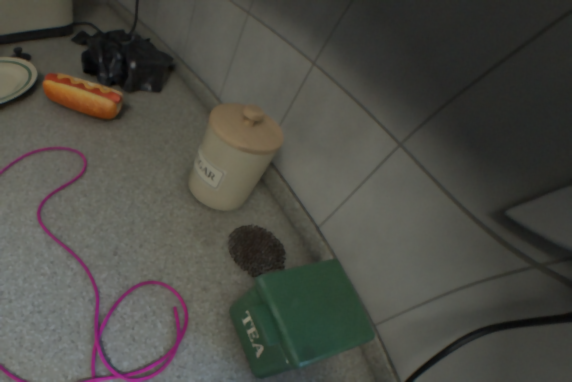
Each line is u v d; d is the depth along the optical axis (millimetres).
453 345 200
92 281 358
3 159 440
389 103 222
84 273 366
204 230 393
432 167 207
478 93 177
